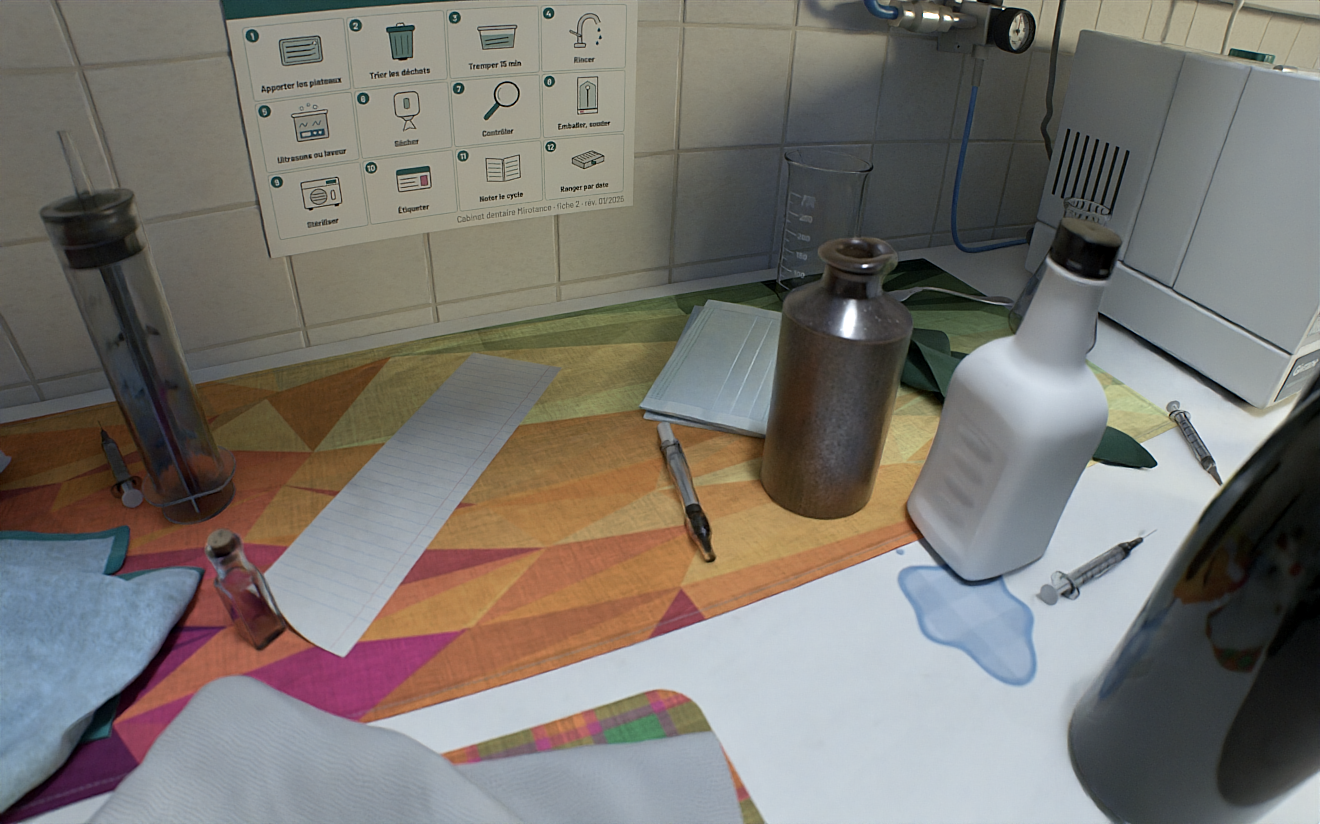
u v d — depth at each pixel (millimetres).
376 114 488
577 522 406
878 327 357
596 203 604
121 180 429
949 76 691
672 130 599
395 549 378
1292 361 503
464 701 306
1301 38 939
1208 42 844
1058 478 340
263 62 434
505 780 269
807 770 287
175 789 238
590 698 313
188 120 431
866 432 385
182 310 494
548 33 510
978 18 613
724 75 592
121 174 427
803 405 382
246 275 505
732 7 561
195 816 233
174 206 455
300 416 474
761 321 603
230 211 476
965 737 299
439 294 586
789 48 603
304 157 480
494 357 549
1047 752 291
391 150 506
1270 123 475
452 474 433
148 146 427
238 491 406
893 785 280
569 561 381
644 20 538
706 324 593
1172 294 589
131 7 383
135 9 384
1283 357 504
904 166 728
